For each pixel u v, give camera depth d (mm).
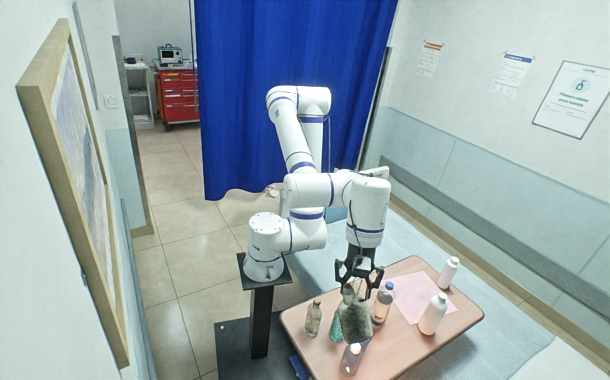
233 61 2459
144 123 4564
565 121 2055
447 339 1188
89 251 408
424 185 3123
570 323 2239
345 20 2693
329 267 1697
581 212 2074
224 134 2689
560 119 2076
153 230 2702
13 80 287
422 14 2818
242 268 1503
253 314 1629
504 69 2318
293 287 2375
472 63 2515
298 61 2661
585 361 1357
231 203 3230
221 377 1750
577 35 1928
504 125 2392
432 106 2907
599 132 1922
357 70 3118
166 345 1885
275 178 3263
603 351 2096
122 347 524
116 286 665
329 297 1304
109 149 2198
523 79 2224
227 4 2210
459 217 2847
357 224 777
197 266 2452
